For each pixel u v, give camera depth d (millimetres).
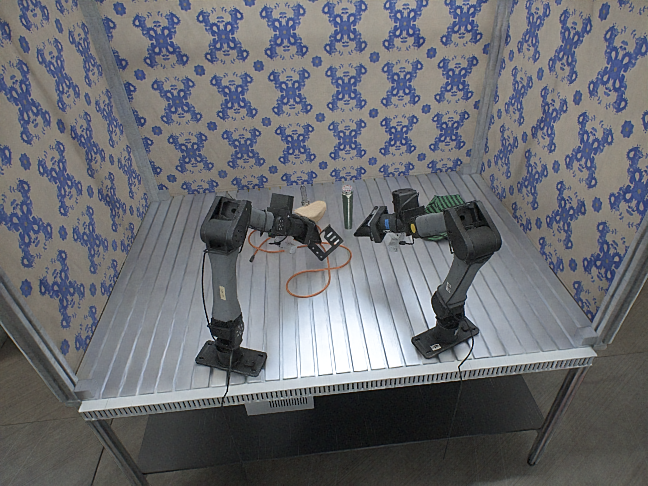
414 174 1932
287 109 1699
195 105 1656
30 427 1836
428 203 1744
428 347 1171
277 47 1557
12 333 939
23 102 1058
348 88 1670
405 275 1416
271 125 1733
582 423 1738
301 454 1466
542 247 1454
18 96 1041
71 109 1279
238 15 1483
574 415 1766
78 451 1744
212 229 1002
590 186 1181
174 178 1836
